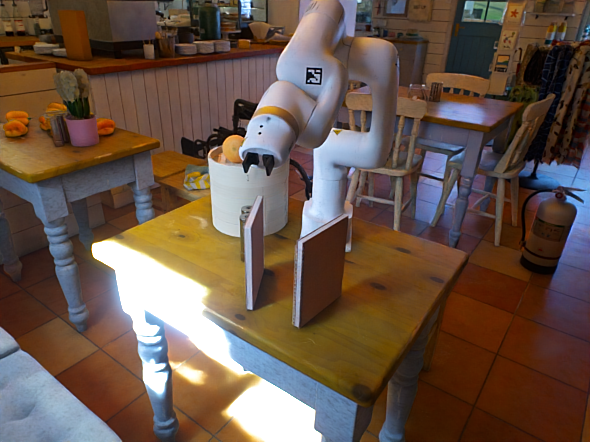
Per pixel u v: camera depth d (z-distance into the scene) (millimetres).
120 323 1927
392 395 1239
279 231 1133
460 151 2896
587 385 1677
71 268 1713
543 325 1988
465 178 2375
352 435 782
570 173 3808
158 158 2542
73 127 1679
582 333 1944
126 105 2796
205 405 1551
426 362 1704
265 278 941
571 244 2670
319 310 841
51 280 2201
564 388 1661
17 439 842
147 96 2901
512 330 1950
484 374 1714
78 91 1616
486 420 1525
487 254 2538
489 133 2363
